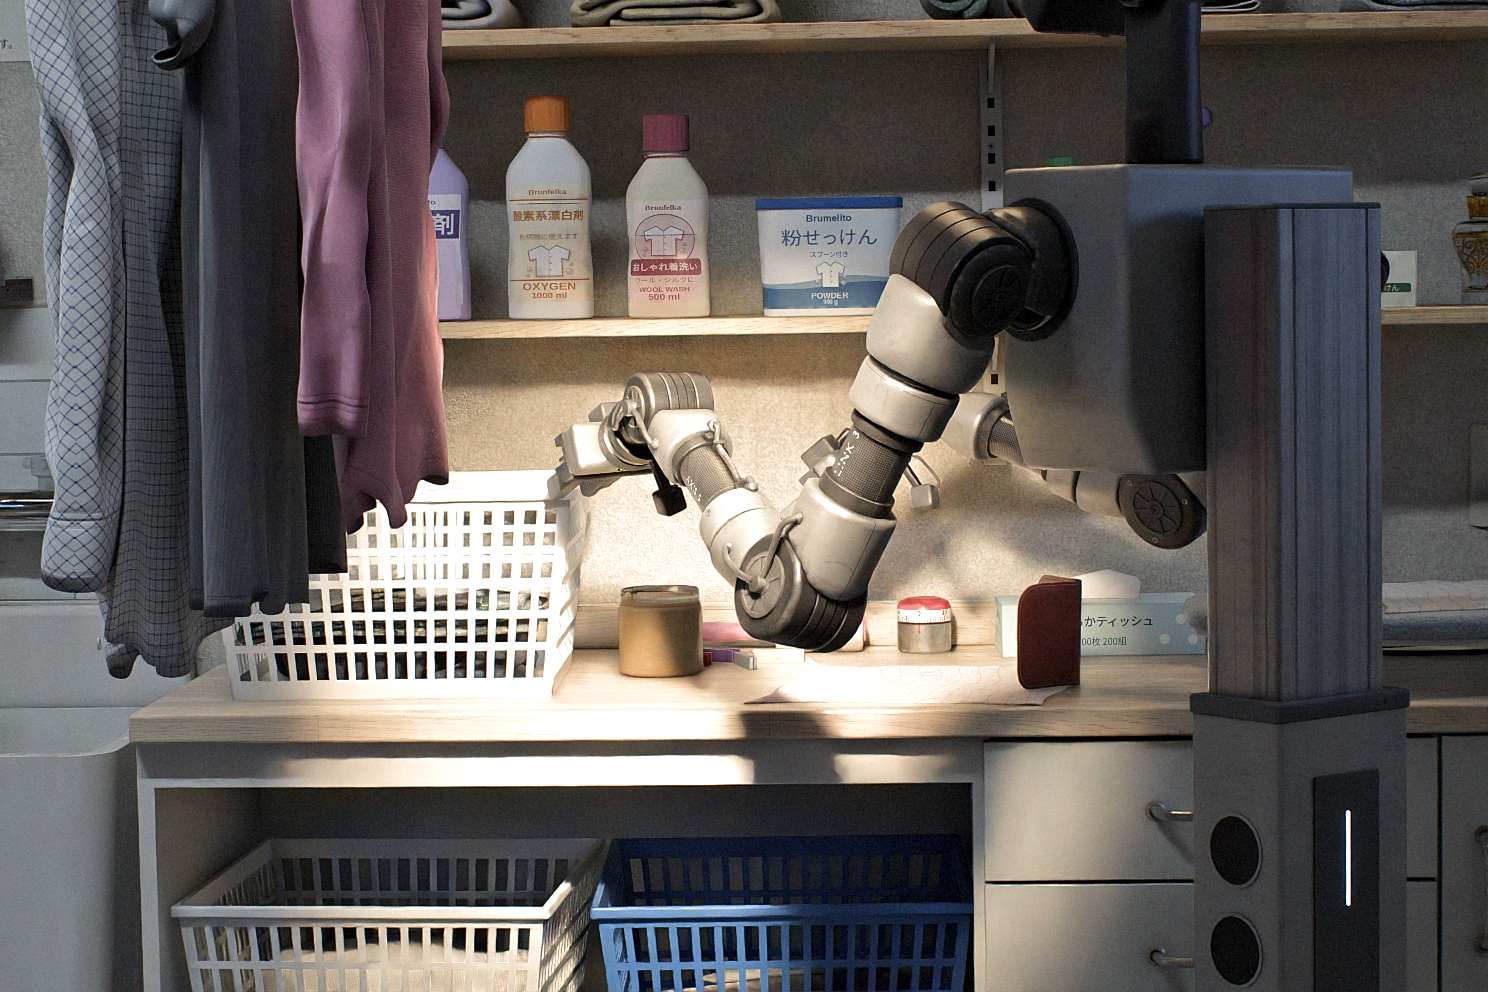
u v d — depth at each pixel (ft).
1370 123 13.036
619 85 13.199
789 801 13.301
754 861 13.325
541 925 11.718
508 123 13.234
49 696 13.341
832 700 11.592
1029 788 11.409
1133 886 11.409
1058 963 11.442
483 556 12.734
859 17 13.126
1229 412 9.749
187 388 8.726
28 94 13.339
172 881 11.897
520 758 11.566
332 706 11.687
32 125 13.346
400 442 9.336
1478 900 11.340
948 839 13.035
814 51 13.032
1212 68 13.058
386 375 8.695
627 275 13.245
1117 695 11.629
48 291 8.623
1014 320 10.053
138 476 8.750
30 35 8.453
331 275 8.479
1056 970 11.443
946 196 13.151
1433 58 13.005
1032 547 13.219
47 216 8.564
